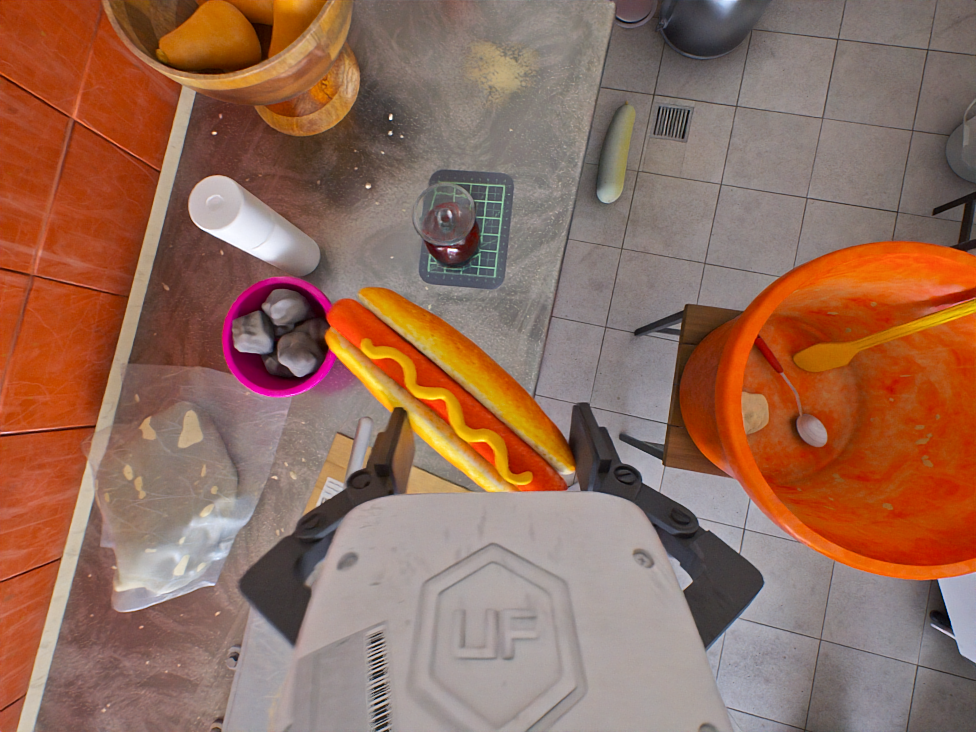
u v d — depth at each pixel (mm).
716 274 1369
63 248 464
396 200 540
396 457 152
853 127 1359
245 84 397
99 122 474
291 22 406
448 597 89
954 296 669
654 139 1414
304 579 125
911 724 1242
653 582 90
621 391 1374
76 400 514
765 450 926
